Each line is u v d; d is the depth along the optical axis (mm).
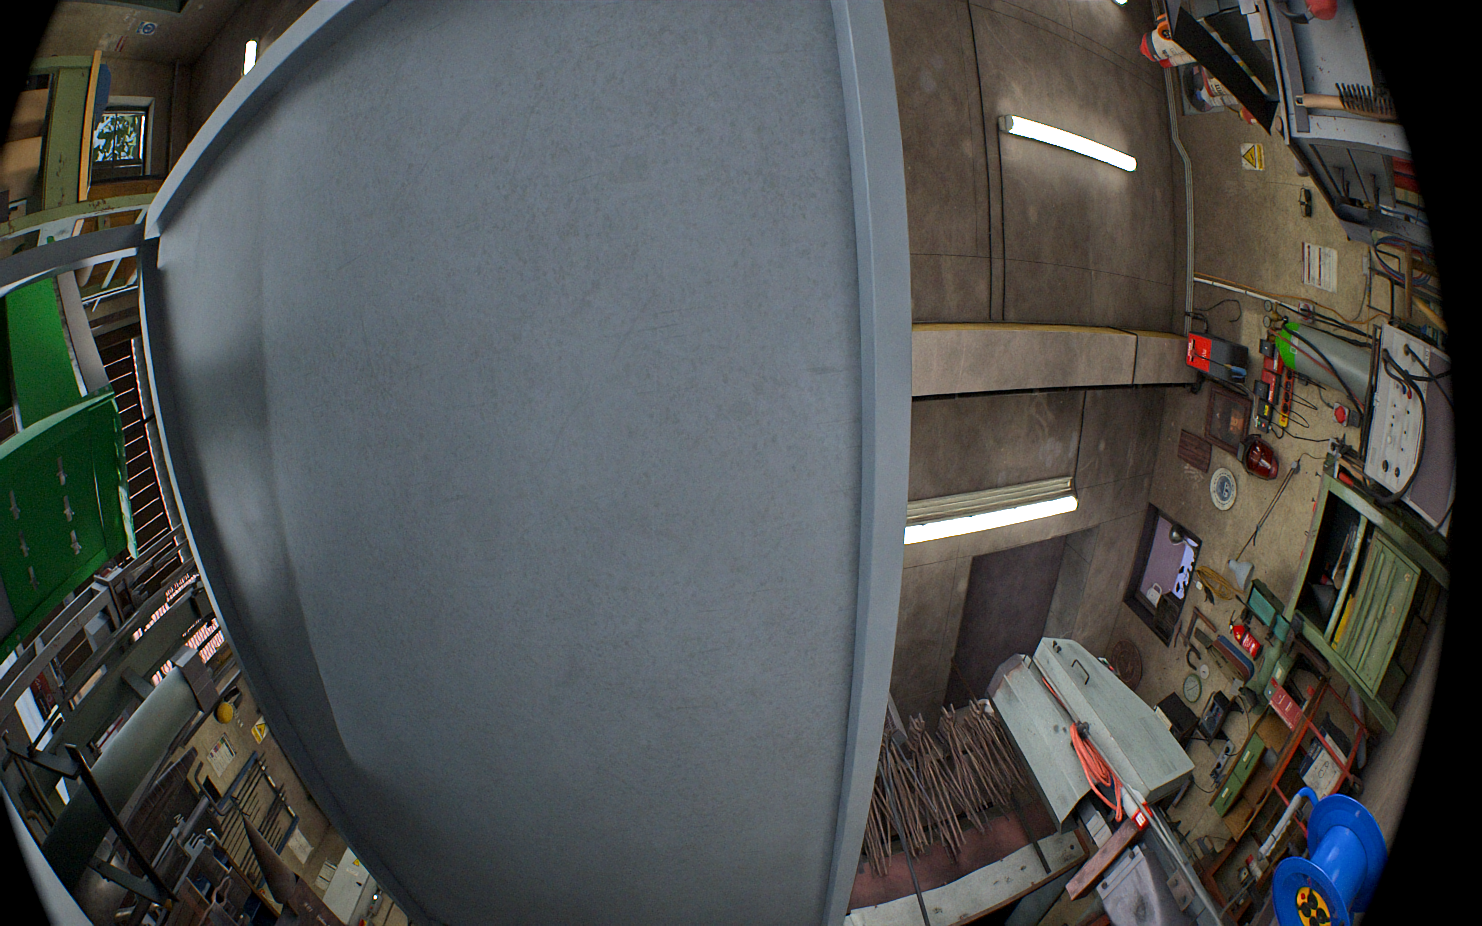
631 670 521
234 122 269
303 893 738
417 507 457
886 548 427
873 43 287
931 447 2266
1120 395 2146
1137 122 1572
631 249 381
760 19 314
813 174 359
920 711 2873
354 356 402
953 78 1670
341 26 268
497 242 375
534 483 448
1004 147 1759
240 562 496
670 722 548
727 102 340
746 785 591
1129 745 849
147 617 679
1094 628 2736
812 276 388
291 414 420
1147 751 818
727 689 530
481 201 362
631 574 480
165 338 366
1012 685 1350
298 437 429
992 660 3182
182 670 549
